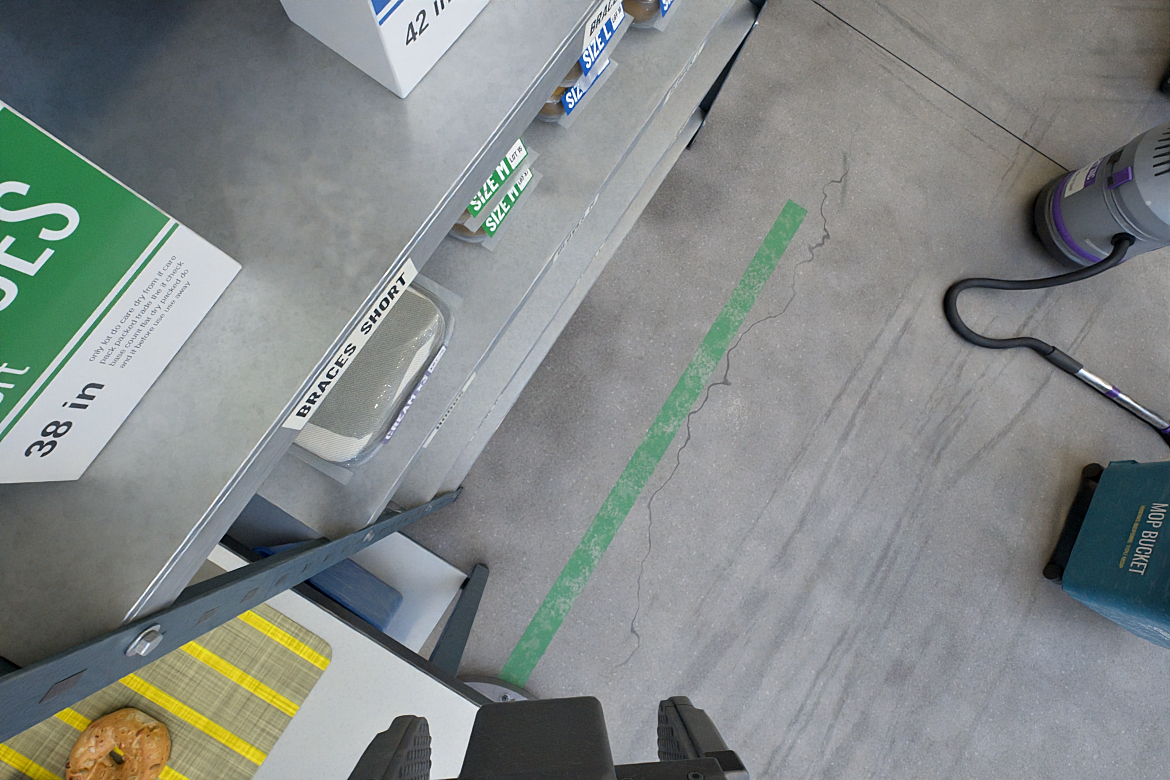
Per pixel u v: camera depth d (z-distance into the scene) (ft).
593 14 1.076
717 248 5.630
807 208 5.818
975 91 6.284
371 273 0.921
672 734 0.586
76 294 0.654
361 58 0.925
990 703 5.306
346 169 0.941
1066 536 5.646
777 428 5.438
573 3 1.037
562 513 5.078
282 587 1.428
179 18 0.943
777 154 5.866
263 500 4.061
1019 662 5.398
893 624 5.301
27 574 0.801
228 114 0.930
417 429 2.103
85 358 0.715
